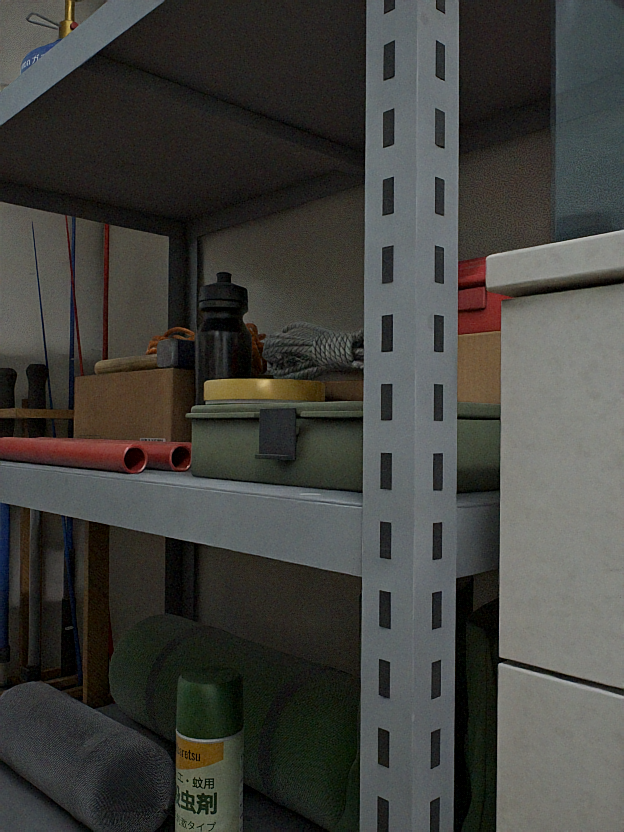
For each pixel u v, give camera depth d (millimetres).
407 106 405
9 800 926
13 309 1489
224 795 704
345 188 1065
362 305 1057
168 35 709
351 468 508
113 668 1131
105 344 1404
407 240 404
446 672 417
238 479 600
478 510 443
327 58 751
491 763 592
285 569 1169
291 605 1157
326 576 1102
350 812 686
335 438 520
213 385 815
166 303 1431
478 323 690
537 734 377
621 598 347
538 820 376
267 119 894
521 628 385
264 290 1216
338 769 790
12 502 800
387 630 410
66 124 921
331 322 1102
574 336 366
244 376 942
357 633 1055
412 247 401
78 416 1151
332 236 1103
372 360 421
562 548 369
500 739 393
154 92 788
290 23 686
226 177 1114
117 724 909
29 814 894
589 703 358
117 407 1067
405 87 407
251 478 587
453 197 423
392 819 405
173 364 980
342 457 514
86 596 1267
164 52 741
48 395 1538
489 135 891
